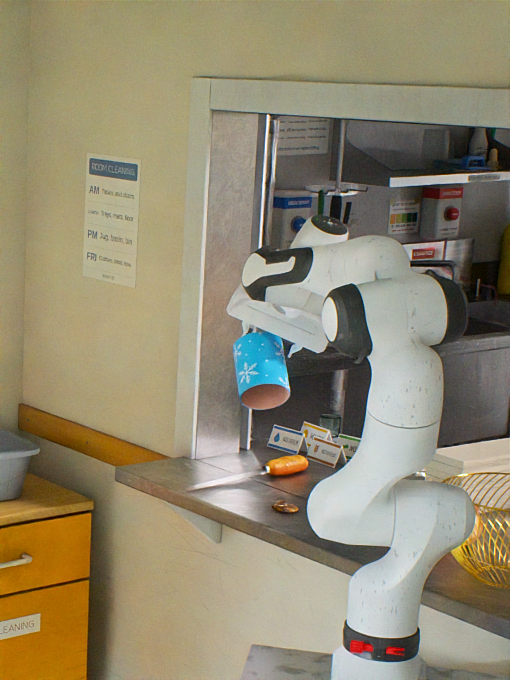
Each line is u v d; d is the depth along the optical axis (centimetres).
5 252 395.1
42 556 364.9
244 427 357.9
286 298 276.0
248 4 318.9
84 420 384.6
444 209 565.9
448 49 277.3
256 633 338.8
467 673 271.9
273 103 313.8
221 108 327.0
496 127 270.0
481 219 589.8
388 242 243.6
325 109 301.9
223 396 349.4
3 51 382.6
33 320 398.8
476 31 271.9
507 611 258.9
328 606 318.8
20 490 369.2
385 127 553.4
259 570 335.5
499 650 282.9
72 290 382.6
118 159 360.9
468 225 586.8
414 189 567.7
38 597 366.8
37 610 367.4
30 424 402.7
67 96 375.3
